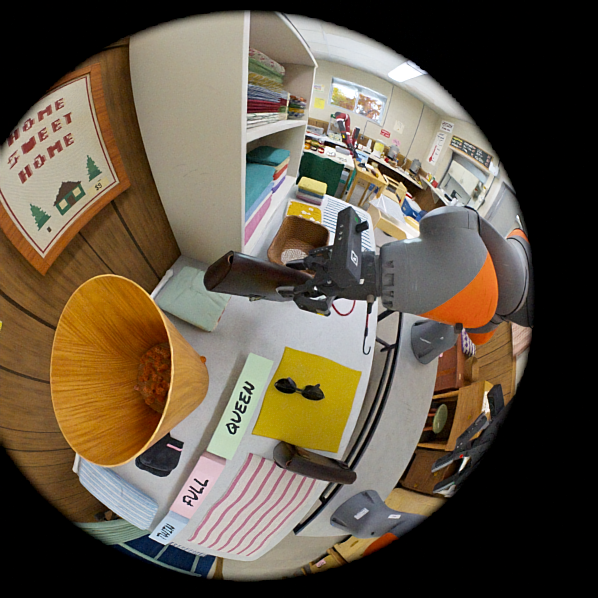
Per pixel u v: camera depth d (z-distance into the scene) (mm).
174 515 171
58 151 87
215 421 366
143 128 212
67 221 180
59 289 225
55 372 148
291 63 245
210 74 105
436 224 110
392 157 1889
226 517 202
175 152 261
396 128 1449
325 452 315
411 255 141
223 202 344
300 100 357
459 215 76
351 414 365
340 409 375
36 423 115
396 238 1226
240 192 307
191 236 496
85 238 254
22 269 124
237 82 117
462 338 675
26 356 141
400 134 1507
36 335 173
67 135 81
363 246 671
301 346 466
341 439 330
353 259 163
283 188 758
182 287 507
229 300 515
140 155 274
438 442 456
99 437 136
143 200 363
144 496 202
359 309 523
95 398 212
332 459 273
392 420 422
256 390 355
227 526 178
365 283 196
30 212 97
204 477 247
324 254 296
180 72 97
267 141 704
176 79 111
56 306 224
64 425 100
